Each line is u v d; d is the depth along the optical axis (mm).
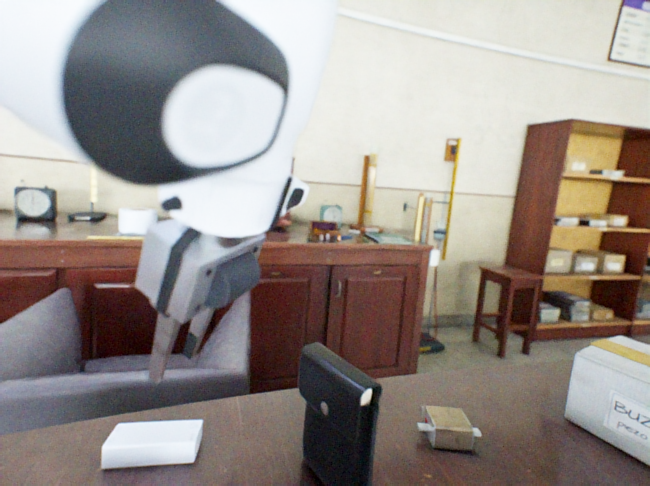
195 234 273
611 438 536
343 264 1975
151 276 293
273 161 250
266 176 250
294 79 218
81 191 2203
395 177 2876
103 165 151
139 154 149
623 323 3427
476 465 467
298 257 1882
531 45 3093
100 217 2068
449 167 3027
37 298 1530
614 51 3375
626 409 520
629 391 517
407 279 2112
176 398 886
